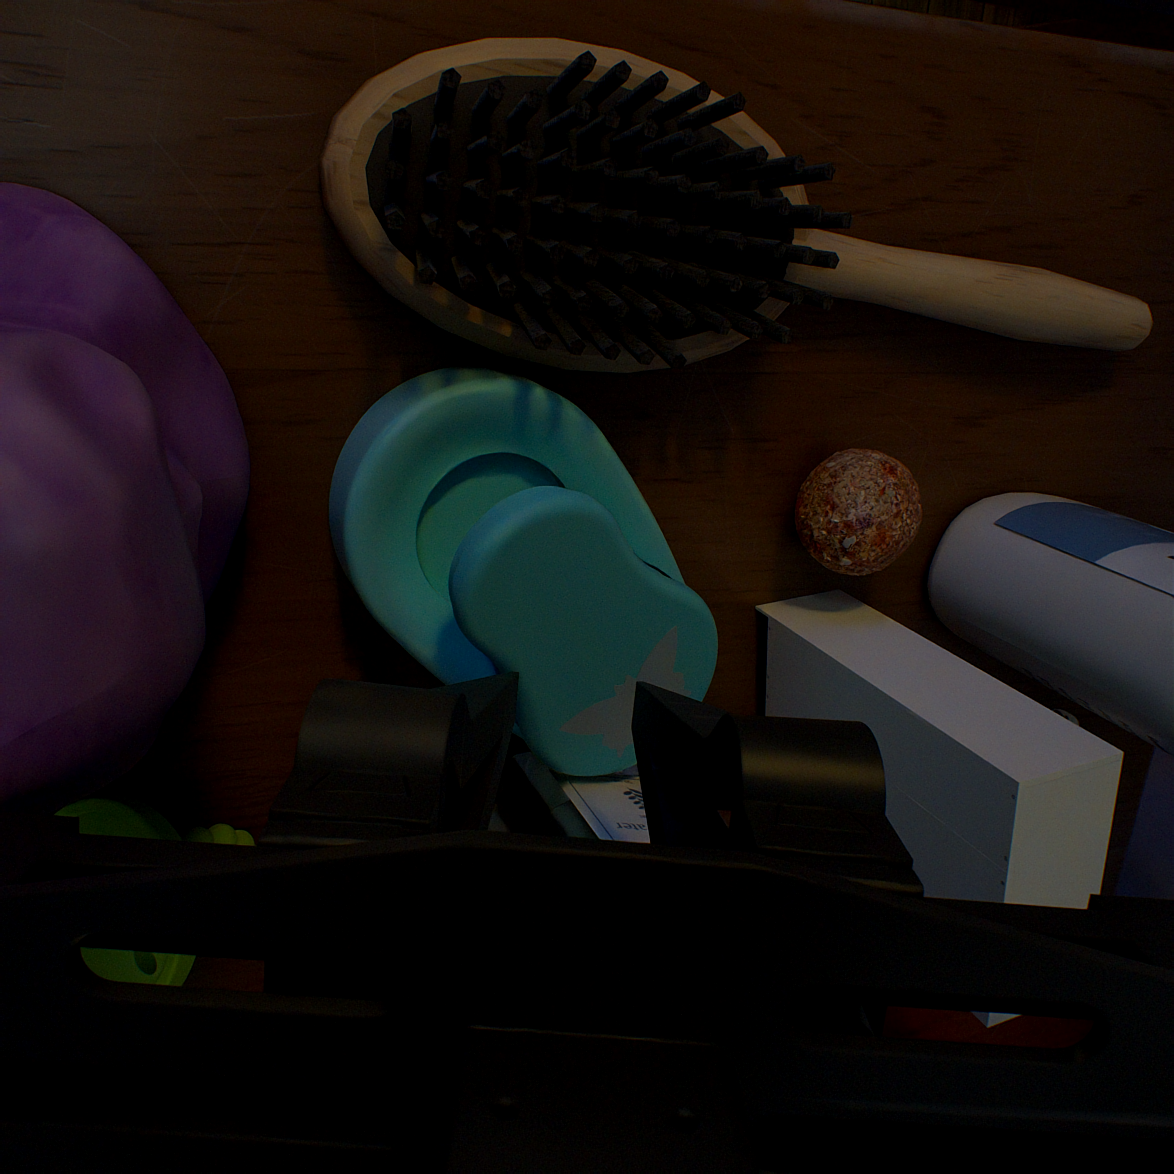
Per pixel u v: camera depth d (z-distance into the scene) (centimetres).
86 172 21.3
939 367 30.4
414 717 14.7
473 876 10.5
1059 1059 11.2
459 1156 9.3
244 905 10.6
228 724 26.0
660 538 26.5
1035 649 28.8
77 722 13.6
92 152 21.2
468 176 22.3
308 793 13.7
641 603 24.8
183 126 21.7
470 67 22.0
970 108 28.2
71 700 13.4
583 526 22.8
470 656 25.7
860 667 27.0
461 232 22.0
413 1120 11.4
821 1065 11.1
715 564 29.8
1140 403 33.7
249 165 22.3
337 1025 10.9
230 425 21.7
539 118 22.5
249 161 22.3
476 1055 10.5
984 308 28.3
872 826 14.3
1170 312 33.0
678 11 24.6
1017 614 29.1
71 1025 10.9
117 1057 11.0
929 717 24.6
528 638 23.6
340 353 24.2
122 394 15.3
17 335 14.7
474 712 17.3
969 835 23.8
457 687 19.4
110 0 20.5
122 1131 11.2
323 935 10.7
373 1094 12.8
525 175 22.6
